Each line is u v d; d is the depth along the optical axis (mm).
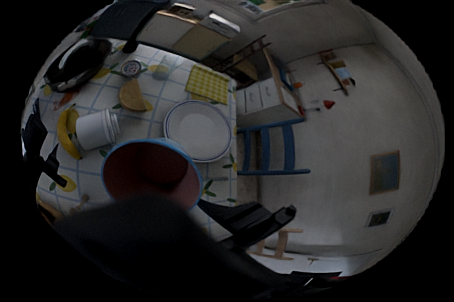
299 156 1522
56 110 124
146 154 196
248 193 1649
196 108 463
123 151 120
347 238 685
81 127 152
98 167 224
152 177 200
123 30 553
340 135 1212
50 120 108
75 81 135
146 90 355
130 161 168
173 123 392
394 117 699
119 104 291
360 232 611
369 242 384
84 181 181
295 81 1711
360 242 498
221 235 408
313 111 1487
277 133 1800
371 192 770
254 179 1784
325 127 1355
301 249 1001
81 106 198
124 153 130
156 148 202
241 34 1251
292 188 1473
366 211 721
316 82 1475
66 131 155
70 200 119
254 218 80
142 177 187
